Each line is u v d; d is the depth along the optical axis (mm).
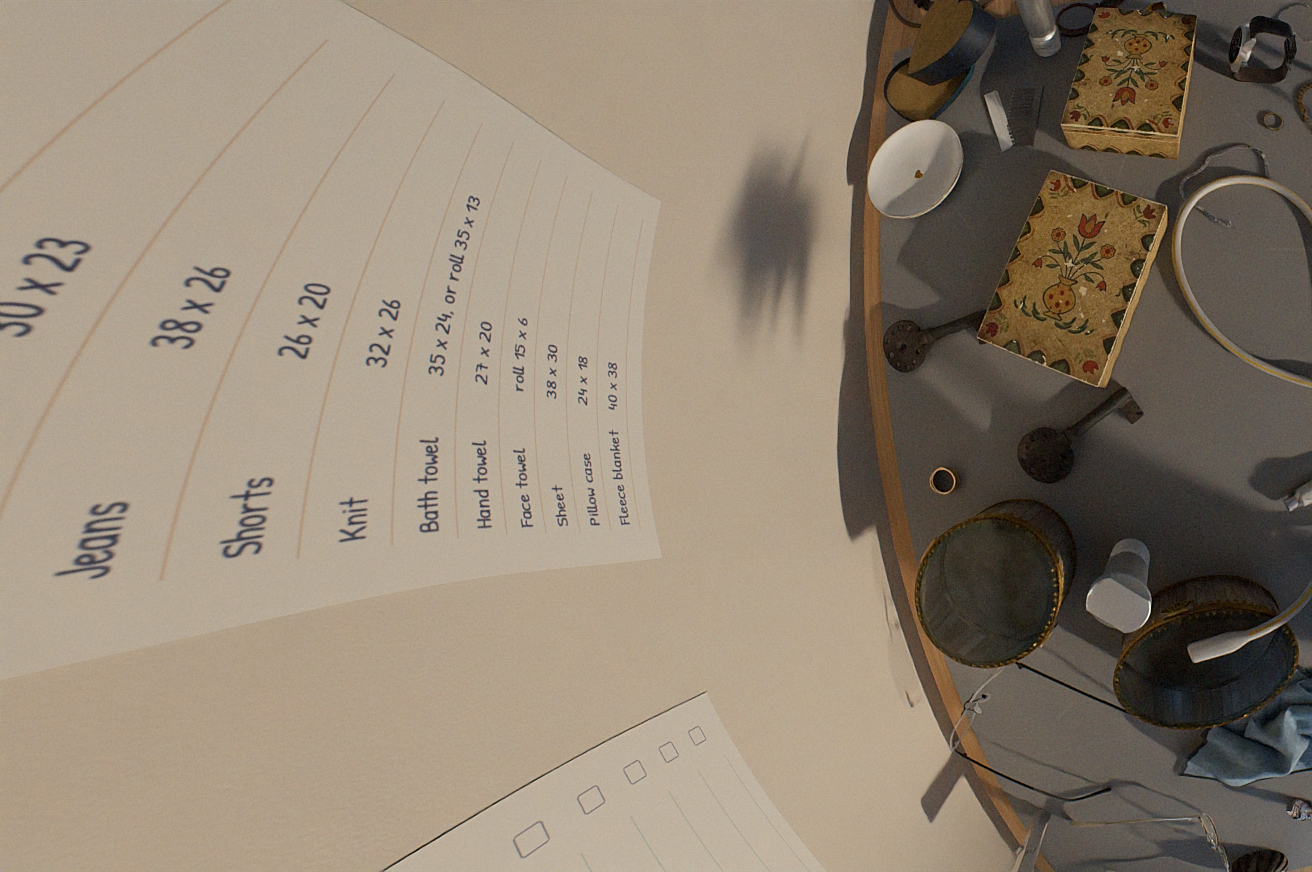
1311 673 285
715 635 124
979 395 346
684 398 171
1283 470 330
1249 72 415
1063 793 250
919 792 192
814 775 118
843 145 396
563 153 84
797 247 311
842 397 338
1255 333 356
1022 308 322
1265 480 328
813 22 336
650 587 95
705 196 210
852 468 324
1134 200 341
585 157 101
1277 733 243
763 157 274
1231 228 378
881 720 216
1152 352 354
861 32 434
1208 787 253
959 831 191
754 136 262
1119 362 352
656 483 131
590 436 92
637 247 148
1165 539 318
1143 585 233
